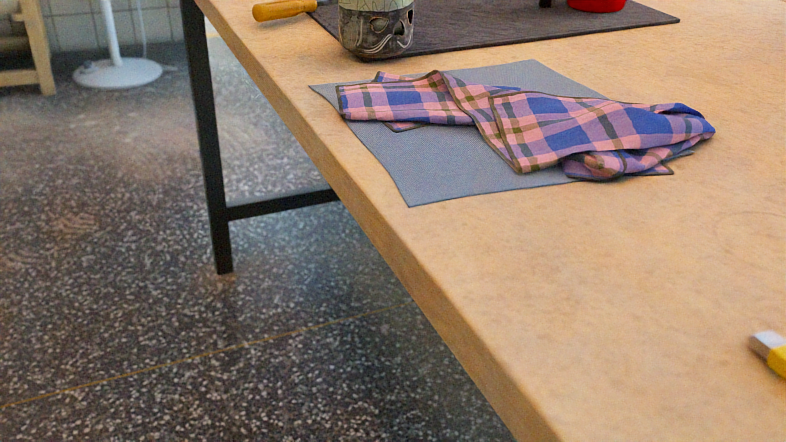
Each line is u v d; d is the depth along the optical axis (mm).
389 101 645
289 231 1969
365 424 1393
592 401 349
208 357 1542
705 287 429
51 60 3054
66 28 3085
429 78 686
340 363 1534
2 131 2461
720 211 505
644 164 545
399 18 724
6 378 1482
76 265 1816
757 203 515
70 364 1518
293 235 1952
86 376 1489
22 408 1414
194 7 1466
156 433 1366
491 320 399
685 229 484
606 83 711
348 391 1466
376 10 712
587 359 374
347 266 1835
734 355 379
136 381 1479
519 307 409
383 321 1654
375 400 1446
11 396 1440
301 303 1704
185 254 1866
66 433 1363
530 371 366
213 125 1600
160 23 3222
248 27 840
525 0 950
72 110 2623
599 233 477
